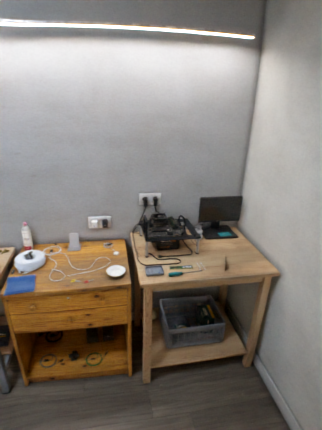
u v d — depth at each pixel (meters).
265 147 1.747
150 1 1.537
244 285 2.087
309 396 1.390
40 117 1.659
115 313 1.624
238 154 1.959
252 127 1.891
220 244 1.891
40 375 1.724
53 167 1.775
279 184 1.621
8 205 1.811
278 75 1.577
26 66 1.549
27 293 1.464
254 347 1.847
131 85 1.682
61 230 1.935
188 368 1.907
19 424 1.527
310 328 1.384
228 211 1.986
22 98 1.605
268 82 1.681
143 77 1.678
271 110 1.668
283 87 1.540
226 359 1.979
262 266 1.661
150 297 1.546
